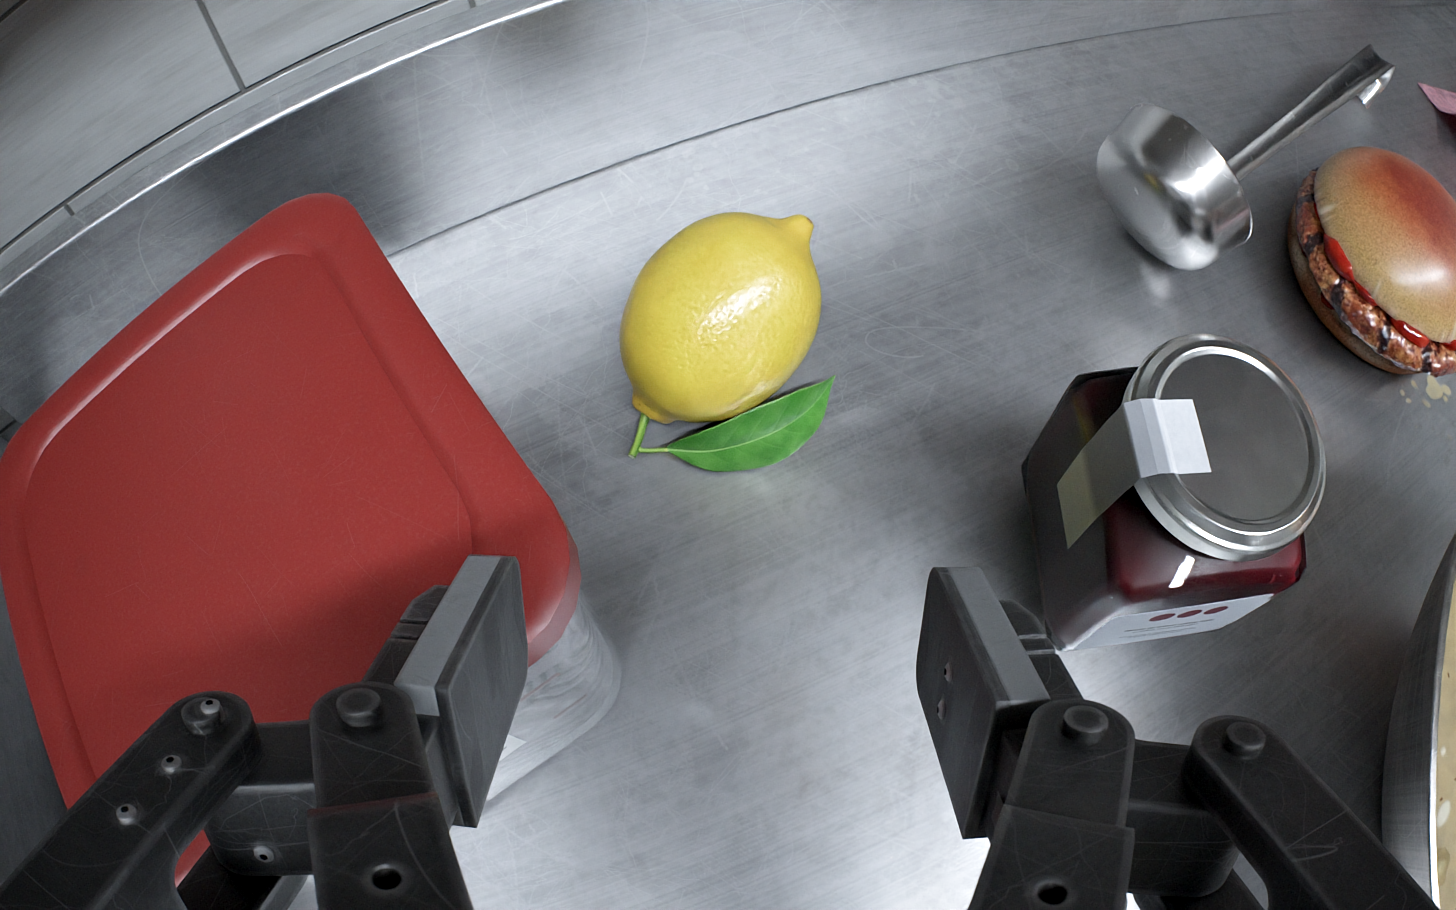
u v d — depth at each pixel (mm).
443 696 88
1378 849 58
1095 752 79
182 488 174
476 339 335
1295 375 326
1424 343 285
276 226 205
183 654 157
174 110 259
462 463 173
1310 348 332
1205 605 224
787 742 267
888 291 342
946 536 297
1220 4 430
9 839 193
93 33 206
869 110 390
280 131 271
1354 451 309
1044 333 334
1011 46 408
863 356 329
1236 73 418
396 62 274
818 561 294
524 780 261
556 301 342
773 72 365
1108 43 422
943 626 116
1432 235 274
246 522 171
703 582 291
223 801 68
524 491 170
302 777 76
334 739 75
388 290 193
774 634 283
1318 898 55
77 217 251
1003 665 97
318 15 263
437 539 169
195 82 255
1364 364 329
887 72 393
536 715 222
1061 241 355
